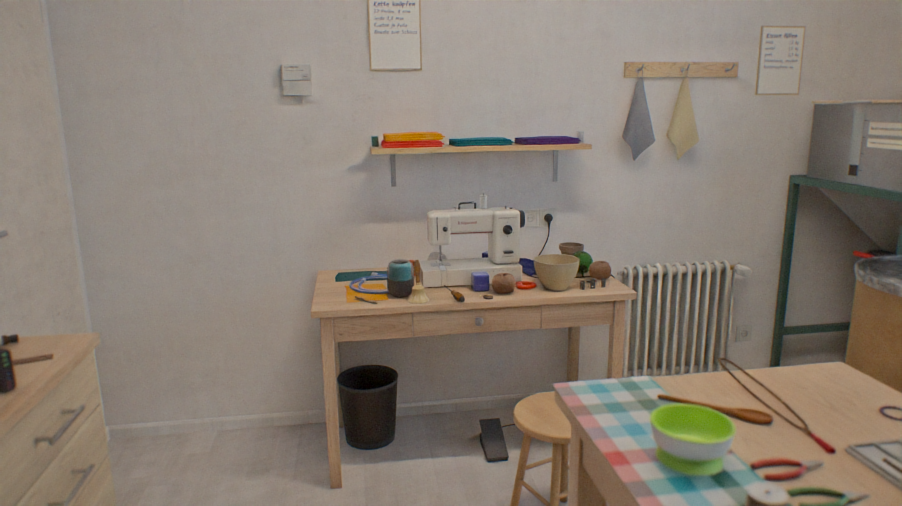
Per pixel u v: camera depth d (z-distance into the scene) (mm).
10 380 1292
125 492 2526
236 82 2698
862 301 2180
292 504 2441
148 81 2646
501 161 2940
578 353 3113
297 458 2762
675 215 3127
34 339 1593
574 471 1422
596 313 2545
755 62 3016
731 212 3168
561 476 2390
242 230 2836
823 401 1340
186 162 2738
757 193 3166
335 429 2480
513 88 2875
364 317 2407
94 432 1614
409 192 2909
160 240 2793
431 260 2753
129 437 2952
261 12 2652
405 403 3128
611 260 3129
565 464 2363
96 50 2591
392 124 2831
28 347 1539
